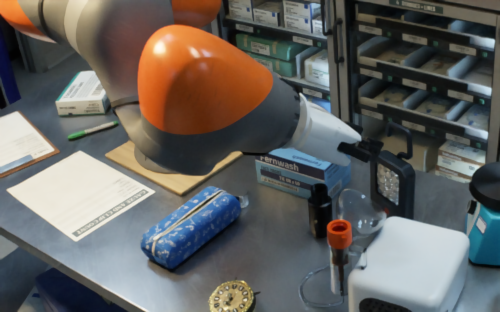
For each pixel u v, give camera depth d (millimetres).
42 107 1857
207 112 700
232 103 712
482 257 1117
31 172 1559
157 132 730
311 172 1307
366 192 1350
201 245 1246
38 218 1394
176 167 744
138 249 1272
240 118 728
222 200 1278
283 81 799
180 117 701
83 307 1497
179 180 1445
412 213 1219
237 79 712
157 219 1349
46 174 1542
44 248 1303
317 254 1206
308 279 1152
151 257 1218
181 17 1283
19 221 1392
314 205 1213
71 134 1671
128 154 1562
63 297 1534
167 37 702
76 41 831
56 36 892
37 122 1780
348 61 2441
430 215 1263
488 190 1101
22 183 1519
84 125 1733
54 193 1468
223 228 1284
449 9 2057
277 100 771
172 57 685
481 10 1998
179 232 1207
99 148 1621
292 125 798
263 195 1381
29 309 1787
